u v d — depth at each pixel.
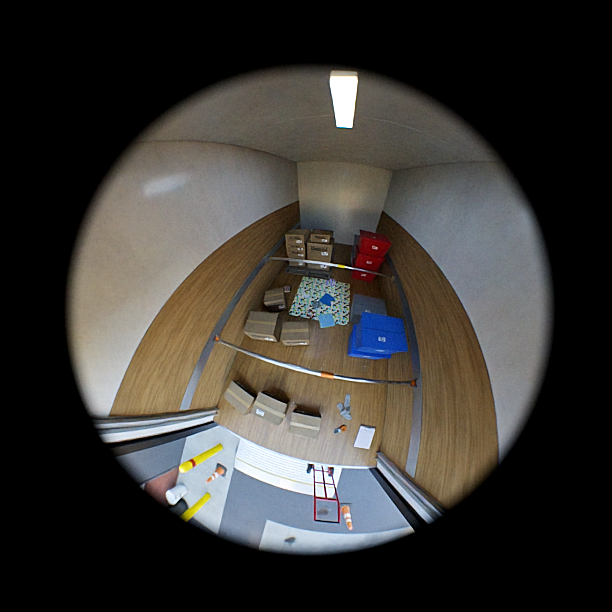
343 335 1.727
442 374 0.566
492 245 0.243
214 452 1.032
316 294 2.176
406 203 1.207
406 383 0.833
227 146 0.456
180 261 0.611
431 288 0.876
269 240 1.853
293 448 0.883
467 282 0.473
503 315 0.210
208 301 0.982
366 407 1.144
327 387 1.325
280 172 1.381
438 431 0.369
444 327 0.666
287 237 1.932
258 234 1.517
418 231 1.047
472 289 0.431
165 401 0.469
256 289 1.847
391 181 1.543
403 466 0.417
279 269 2.549
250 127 0.313
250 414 1.097
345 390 1.292
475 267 0.396
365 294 2.179
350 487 0.875
